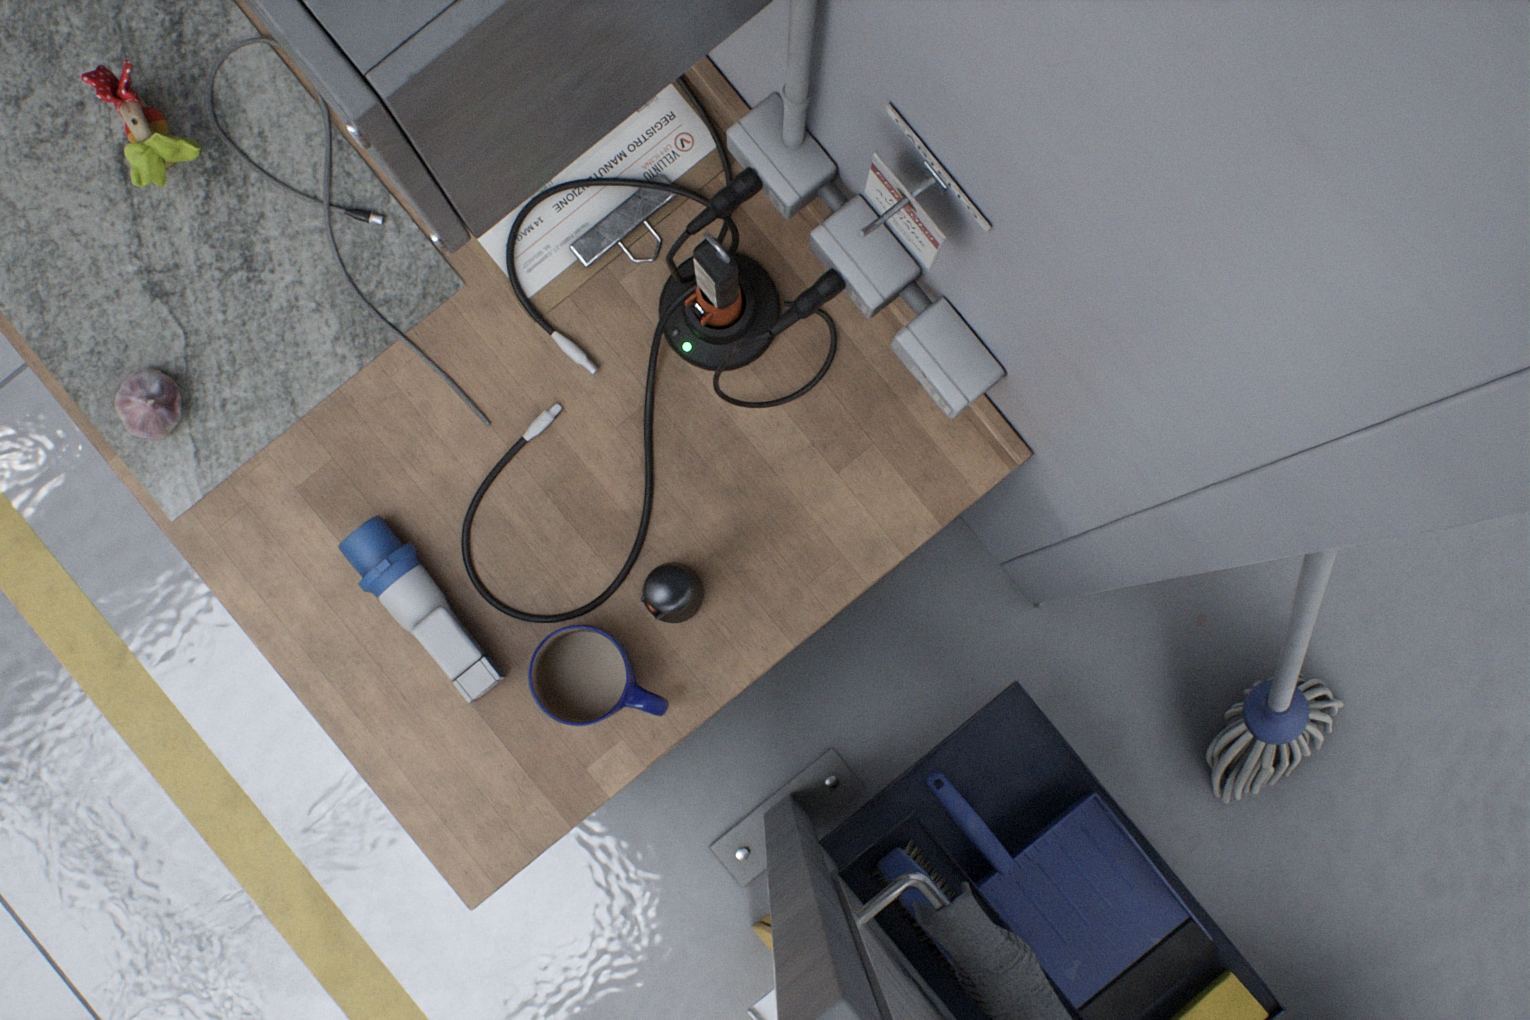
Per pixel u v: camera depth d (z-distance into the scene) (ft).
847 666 11.141
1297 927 11.109
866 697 11.137
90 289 8.215
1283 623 11.151
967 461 8.212
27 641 11.138
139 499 8.204
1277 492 5.445
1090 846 10.388
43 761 11.122
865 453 8.212
